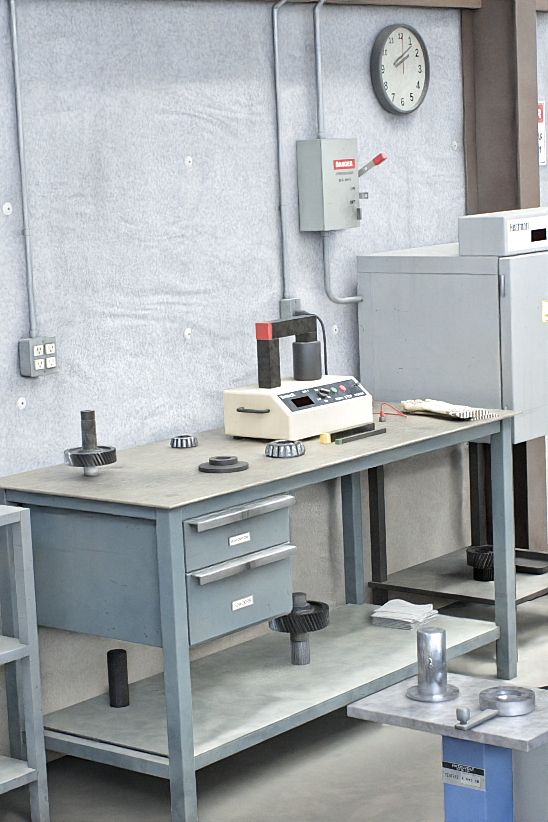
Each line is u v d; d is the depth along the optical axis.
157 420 5.832
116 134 5.621
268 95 6.149
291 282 6.302
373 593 6.660
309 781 5.288
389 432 5.760
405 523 6.913
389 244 6.725
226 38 5.976
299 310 6.235
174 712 4.902
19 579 4.937
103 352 5.637
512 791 3.334
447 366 6.310
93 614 5.116
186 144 5.880
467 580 6.610
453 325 6.271
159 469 5.297
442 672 3.333
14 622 5.253
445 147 6.982
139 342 5.757
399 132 6.729
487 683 3.414
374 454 5.509
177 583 4.853
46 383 5.469
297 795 5.181
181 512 4.849
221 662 5.867
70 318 5.509
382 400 6.501
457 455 7.171
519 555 6.900
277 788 5.243
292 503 5.166
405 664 5.755
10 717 5.314
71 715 5.394
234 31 6.004
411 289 6.357
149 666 5.872
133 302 5.719
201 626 4.952
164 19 5.762
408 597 6.955
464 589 6.484
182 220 5.870
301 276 6.344
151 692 5.583
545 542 7.220
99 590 5.088
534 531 7.151
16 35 5.245
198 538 4.921
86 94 5.503
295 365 5.887
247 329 6.153
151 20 5.721
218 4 5.940
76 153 5.495
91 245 5.565
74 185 5.501
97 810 5.134
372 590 6.662
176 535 4.838
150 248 5.761
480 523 7.113
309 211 6.279
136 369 5.756
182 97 5.834
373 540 6.626
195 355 5.971
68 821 5.061
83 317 5.552
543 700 3.299
